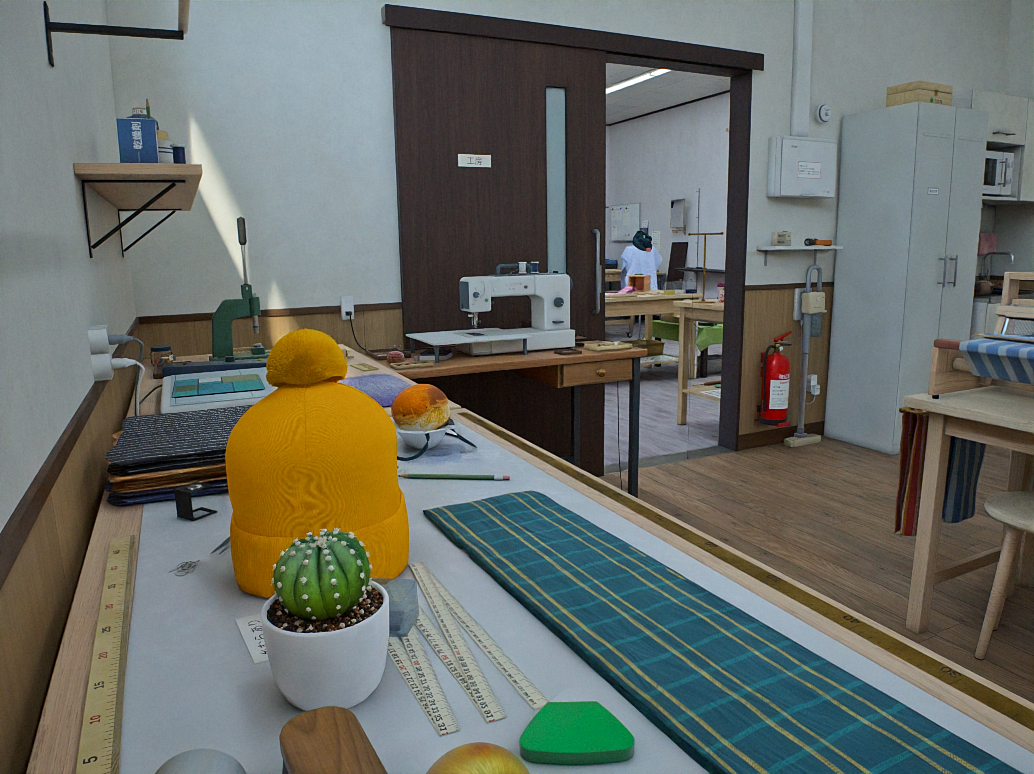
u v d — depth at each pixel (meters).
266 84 2.684
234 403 1.445
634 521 0.918
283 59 2.694
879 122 3.723
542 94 3.115
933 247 3.718
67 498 0.881
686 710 0.526
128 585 0.751
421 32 2.848
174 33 1.124
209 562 0.816
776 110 3.744
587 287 3.378
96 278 1.456
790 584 0.735
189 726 0.527
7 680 0.534
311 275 2.880
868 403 3.977
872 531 2.851
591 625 0.651
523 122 3.100
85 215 1.353
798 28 3.670
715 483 3.483
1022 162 4.129
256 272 2.788
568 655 0.618
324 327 2.938
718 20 3.495
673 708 0.529
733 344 3.940
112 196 1.730
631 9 3.282
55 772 0.476
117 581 0.761
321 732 0.458
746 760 0.471
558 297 2.868
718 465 3.766
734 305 3.902
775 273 3.931
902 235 3.677
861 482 3.442
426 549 0.845
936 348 1.919
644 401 5.352
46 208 0.939
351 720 0.470
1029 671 1.871
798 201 3.916
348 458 0.716
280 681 0.538
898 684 0.561
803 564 2.575
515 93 3.062
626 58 3.344
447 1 2.919
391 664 0.609
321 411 0.727
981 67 4.397
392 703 0.555
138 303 2.628
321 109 2.785
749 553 2.682
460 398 3.198
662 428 4.553
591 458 3.555
